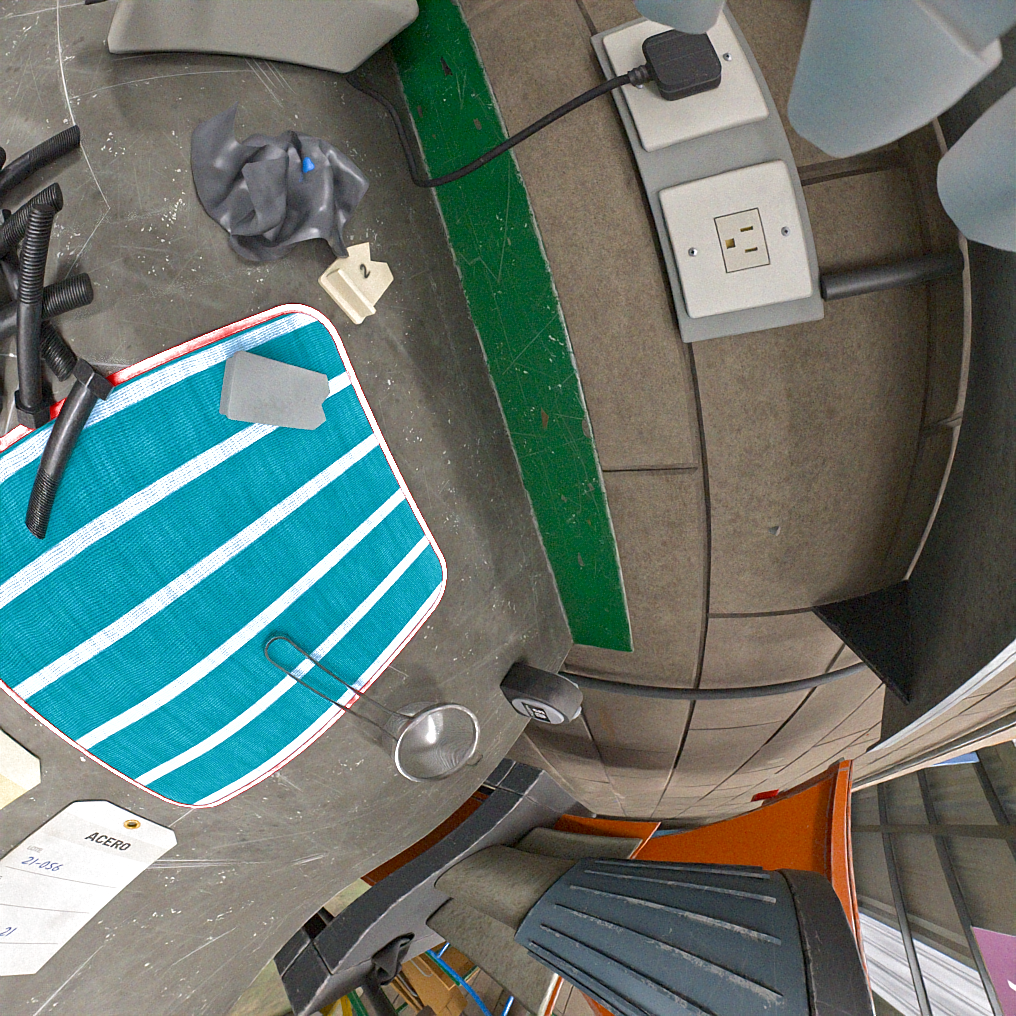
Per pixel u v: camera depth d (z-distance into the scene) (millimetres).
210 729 80
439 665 217
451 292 305
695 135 191
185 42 123
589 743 498
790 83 159
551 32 232
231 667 112
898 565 158
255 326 170
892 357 163
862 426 184
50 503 68
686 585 295
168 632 96
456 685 223
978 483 66
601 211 257
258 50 162
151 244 132
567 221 272
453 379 290
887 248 152
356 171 192
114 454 104
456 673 227
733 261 199
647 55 169
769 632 252
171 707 72
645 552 311
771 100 163
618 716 414
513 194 270
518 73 255
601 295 274
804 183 178
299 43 173
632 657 357
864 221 158
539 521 348
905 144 121
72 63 76
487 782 245
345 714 148
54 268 91
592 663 397
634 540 315
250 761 83
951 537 84
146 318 128
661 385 267
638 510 305
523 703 244
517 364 310
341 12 160
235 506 144
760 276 193
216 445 143
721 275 206
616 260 261
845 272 165
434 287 289
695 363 249
